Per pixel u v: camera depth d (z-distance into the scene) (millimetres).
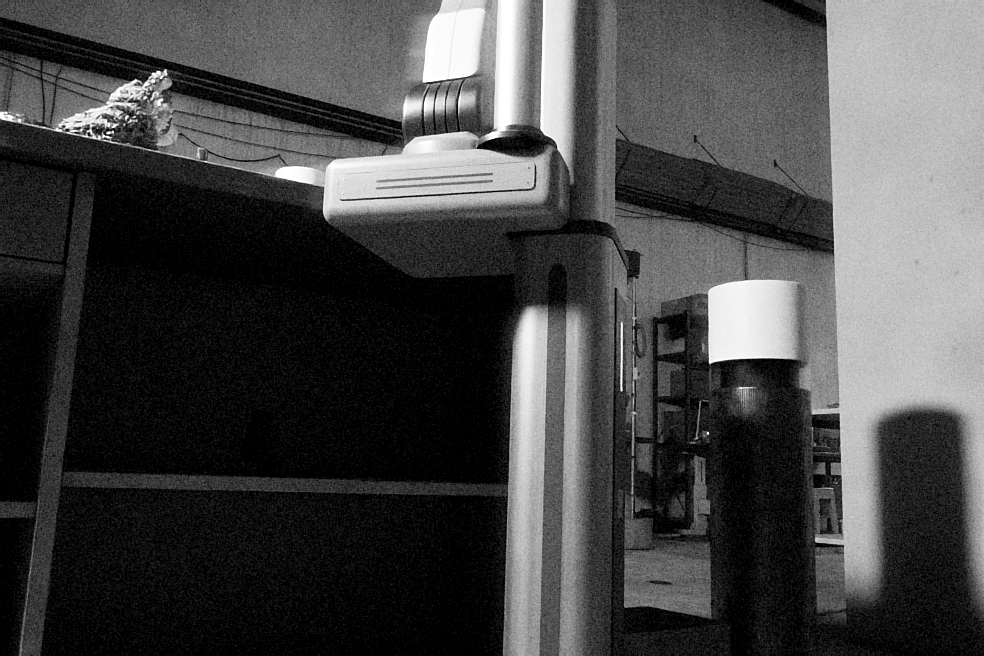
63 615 1550
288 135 6626
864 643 2610
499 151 911
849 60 2912
